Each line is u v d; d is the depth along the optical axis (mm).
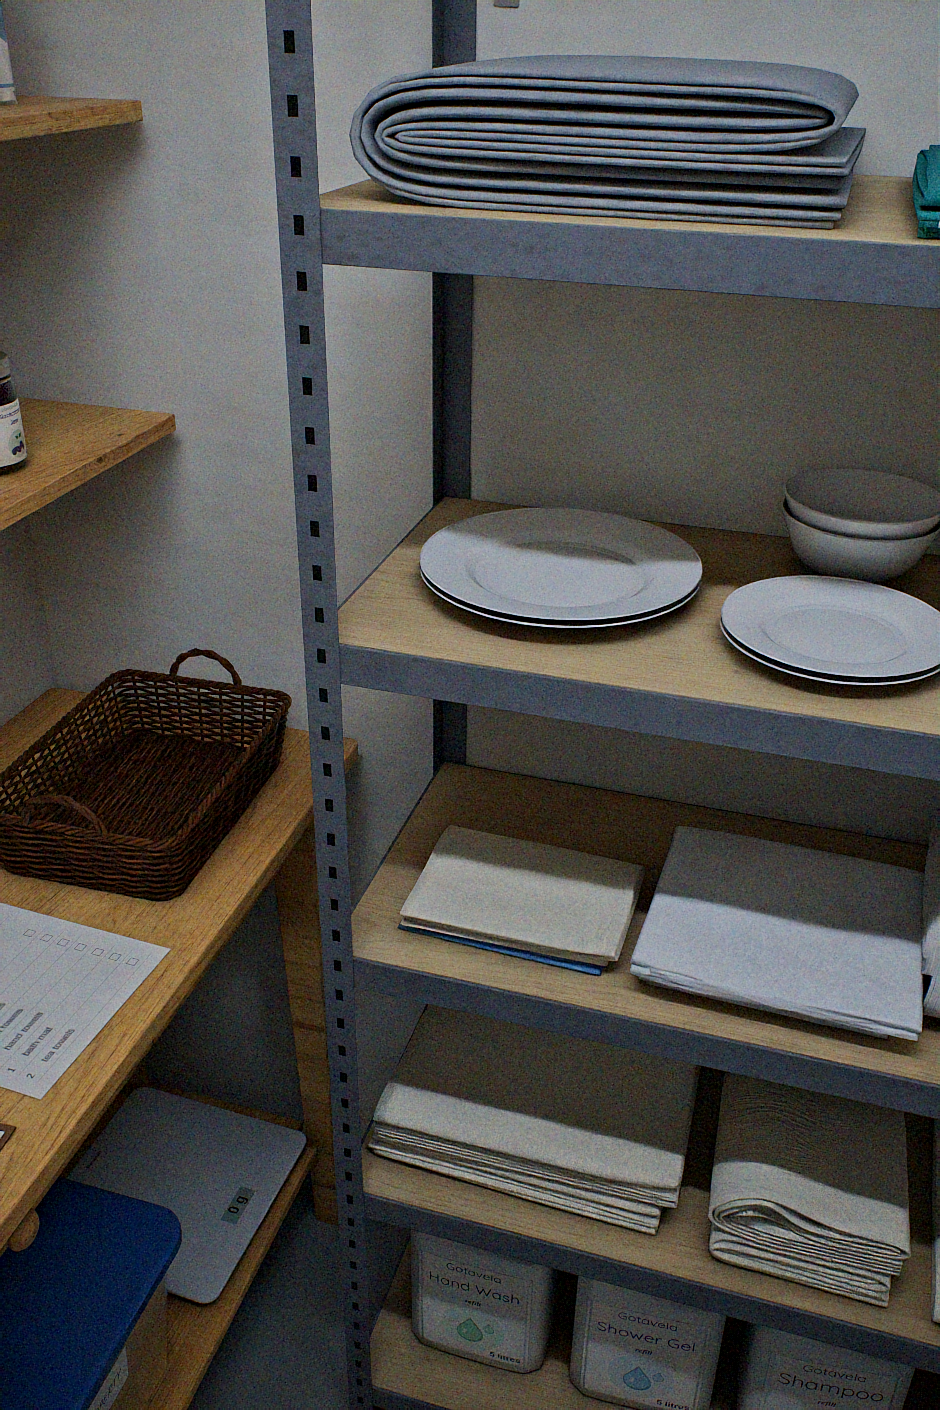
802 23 1106
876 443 1260
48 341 1483
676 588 1132
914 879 1311
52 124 1150
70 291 1443
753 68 898
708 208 863
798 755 1007
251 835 1415
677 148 846
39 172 1384
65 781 1463
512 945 1262
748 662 1069
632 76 843
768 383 1263
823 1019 1189
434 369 1323
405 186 916
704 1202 1441
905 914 1263
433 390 1331
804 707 1001
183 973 1214
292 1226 1985
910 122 1118
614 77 846
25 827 1289
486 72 869
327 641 1087
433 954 1272
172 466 1516
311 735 1142
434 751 1560
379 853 1715
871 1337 1309
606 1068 1486
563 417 1343
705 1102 1573
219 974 1928
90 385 1495
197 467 1506
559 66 884
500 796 1528
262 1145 1846
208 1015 1982
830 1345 1453
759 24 1116
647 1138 1410
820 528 1165
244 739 1598
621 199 890
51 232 1415
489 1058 1506
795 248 828
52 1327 1360
